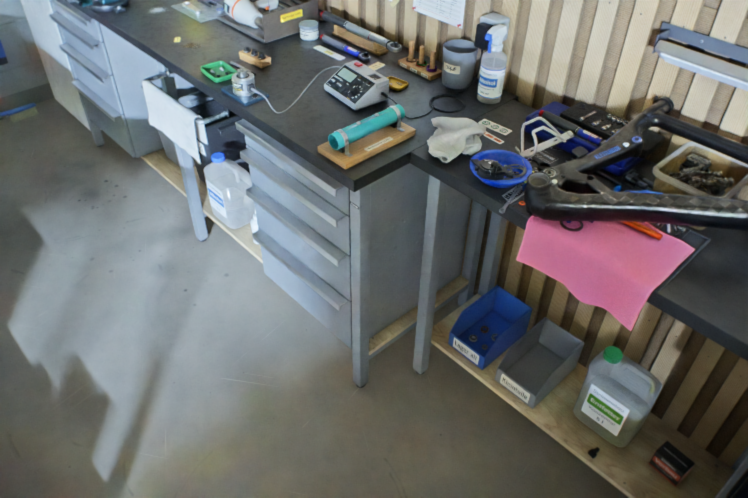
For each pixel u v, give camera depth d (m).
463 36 1.921
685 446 1.805
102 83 2.757
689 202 1.254
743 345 1.134
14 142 3.331
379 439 2.003
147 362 2.225
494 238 2.075
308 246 1.947
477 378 2.002
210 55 2.033
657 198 1.275
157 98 2.059
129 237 2.746
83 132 3.415
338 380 2.177
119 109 2.740
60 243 2.709
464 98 1.828
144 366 2.211
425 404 2.107
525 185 1.368
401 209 1.841
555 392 1.945
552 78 1.733
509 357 1.963
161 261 2.630
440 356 2.264
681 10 1.396
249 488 1.871
